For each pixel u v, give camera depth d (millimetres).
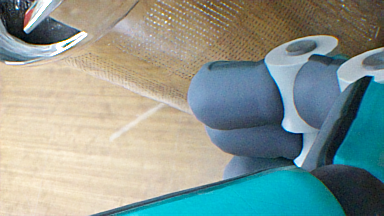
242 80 128
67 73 326
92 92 315
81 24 199
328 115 109
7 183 333
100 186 302
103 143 306
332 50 123
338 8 230
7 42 227
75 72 323
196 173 277
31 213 321
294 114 126
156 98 241
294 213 90
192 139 281
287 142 140
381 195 94
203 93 130
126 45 214
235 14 215
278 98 126
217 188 93
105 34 210
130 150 297
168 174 284
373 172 97
